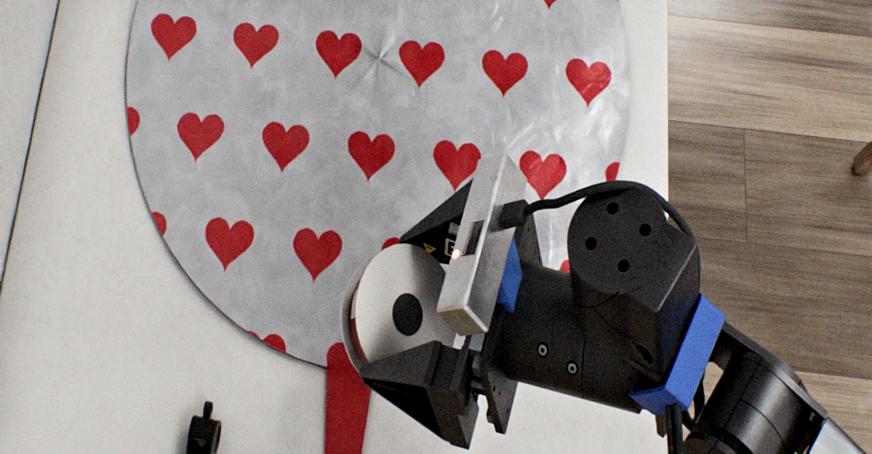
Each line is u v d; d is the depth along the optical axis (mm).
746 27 2198
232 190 970
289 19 1026
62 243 959
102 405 913
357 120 994
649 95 1014
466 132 991
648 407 707
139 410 912
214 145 983
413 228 836
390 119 994
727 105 2141
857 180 2094
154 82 1005
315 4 1032
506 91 1005
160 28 1022
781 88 2155
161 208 966
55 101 1003
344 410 911
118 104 1003
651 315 643
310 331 932
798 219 2066
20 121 971
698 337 685
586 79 1011
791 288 2022
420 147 986
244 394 918
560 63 1015
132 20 1031
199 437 882
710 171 2095
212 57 1013
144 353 928
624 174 988
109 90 1007
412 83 1008
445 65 1013
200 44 1018
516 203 707
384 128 992
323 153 982
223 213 963
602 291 652
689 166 2098
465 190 795
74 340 931
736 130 2124
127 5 1036
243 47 1016
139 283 948
